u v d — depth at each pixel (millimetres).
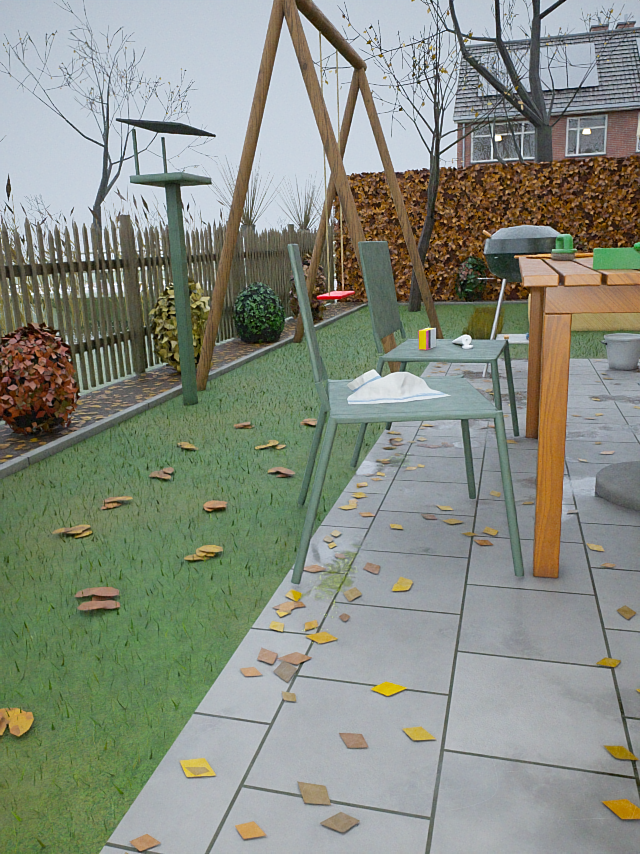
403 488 2416
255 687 1356
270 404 3779
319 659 1439
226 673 1404
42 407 3173
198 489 2487
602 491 2256
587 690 1307
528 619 1558
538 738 1187
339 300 10051
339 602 1665
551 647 1449
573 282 1492
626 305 1541
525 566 1809
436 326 5779
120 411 3584
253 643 1507
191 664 1439
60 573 1843
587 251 8746
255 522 2169
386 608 1629
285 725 1245
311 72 3659
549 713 1248
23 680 1407
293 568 1850
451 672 1379
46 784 1127
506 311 8026
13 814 1049
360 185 9583
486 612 1594
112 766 1161
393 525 2097
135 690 1361
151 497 2425
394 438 3022
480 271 9089
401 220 5612
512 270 4072
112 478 2646
